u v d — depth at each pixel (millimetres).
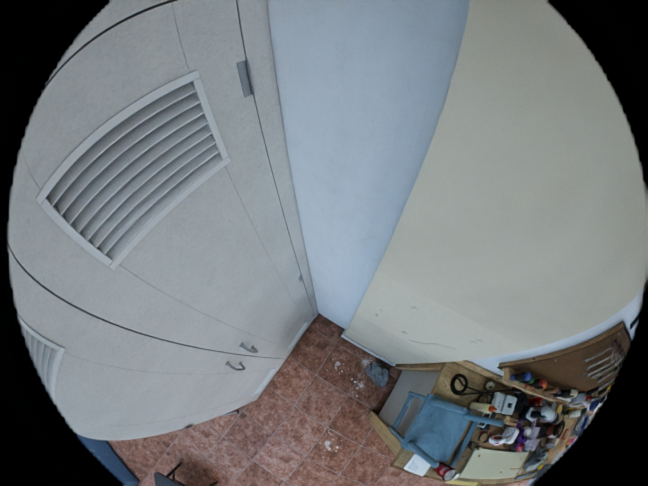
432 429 641
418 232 338
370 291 642
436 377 905
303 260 881
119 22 69
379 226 481
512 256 248
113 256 207
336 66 255
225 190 357
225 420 1265
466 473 464
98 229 180
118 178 184
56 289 122
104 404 196
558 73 76
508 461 424
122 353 249
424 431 640
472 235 273
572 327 227
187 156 261
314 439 1223
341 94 289
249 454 1108
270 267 650
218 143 293
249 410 1339
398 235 374
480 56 119
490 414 611
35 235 83
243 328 664
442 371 818
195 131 258
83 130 112
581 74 54
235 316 584
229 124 295
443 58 176
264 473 1012
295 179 531
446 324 519
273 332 967
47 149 74
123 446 789
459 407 519
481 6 80
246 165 374
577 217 144
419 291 475
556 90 90
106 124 135
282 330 1087
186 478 822
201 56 191
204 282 408
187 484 774
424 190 272
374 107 278
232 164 343
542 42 67
